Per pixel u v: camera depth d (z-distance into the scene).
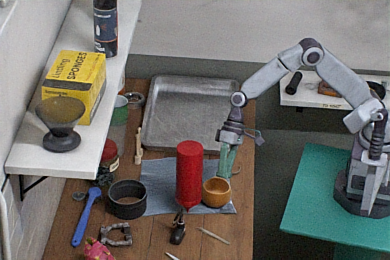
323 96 3.172
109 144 2.789
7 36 2.003
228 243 2.615
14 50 2.076
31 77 2.274
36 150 2.099
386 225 2.834
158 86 3.326
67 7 2.702
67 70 2.213
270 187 3.623
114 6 2.394
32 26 2.246
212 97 3.280
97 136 2.158
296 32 3.239
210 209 2.744
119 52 2.506
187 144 2.602
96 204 2.743
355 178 2.808
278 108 3.418
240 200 2.789
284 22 3.221
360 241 2.764
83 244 2.588
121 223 2.645
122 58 2.478
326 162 3.104
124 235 2.629
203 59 3.322
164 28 3.263
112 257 2.471
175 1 3.202
